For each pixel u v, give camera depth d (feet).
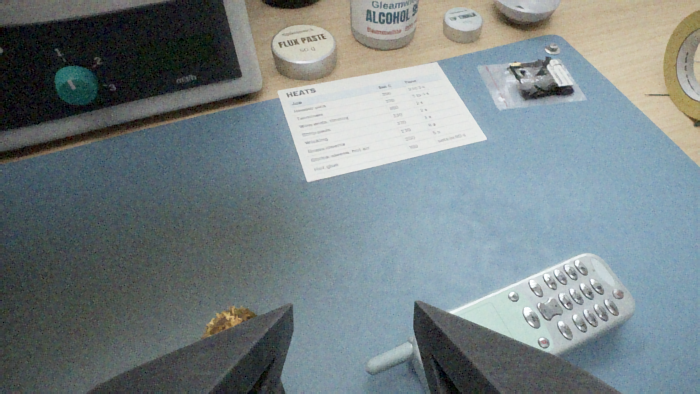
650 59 1.508
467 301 0.932
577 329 0.832
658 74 1.461
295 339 0.862
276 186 1.076
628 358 0.883
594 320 0.841
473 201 1.089
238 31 1.072
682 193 1.151
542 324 0.833
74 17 0.895
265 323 0.381
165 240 0.970
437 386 0.384
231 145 1.144
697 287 0.988
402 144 1.185
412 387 0.824
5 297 0.870
